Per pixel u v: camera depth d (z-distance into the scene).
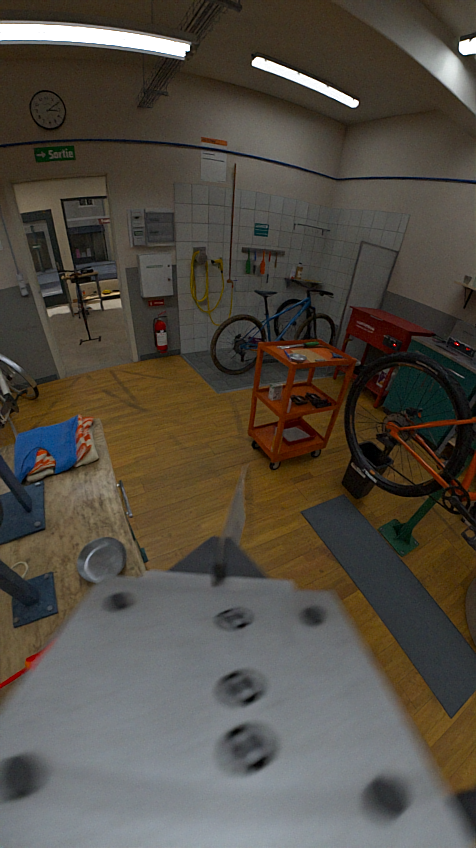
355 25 0.525
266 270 3.076
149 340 3.195
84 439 0.779
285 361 1.433
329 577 1.554
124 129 1.455
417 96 1.129
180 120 1.536
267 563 1.594
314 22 0.550
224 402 2.708
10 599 0.490
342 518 1.835
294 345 1.649
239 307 3.348
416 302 2.401
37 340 2.554
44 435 0.801
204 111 1.525
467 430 0.903
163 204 2.095
